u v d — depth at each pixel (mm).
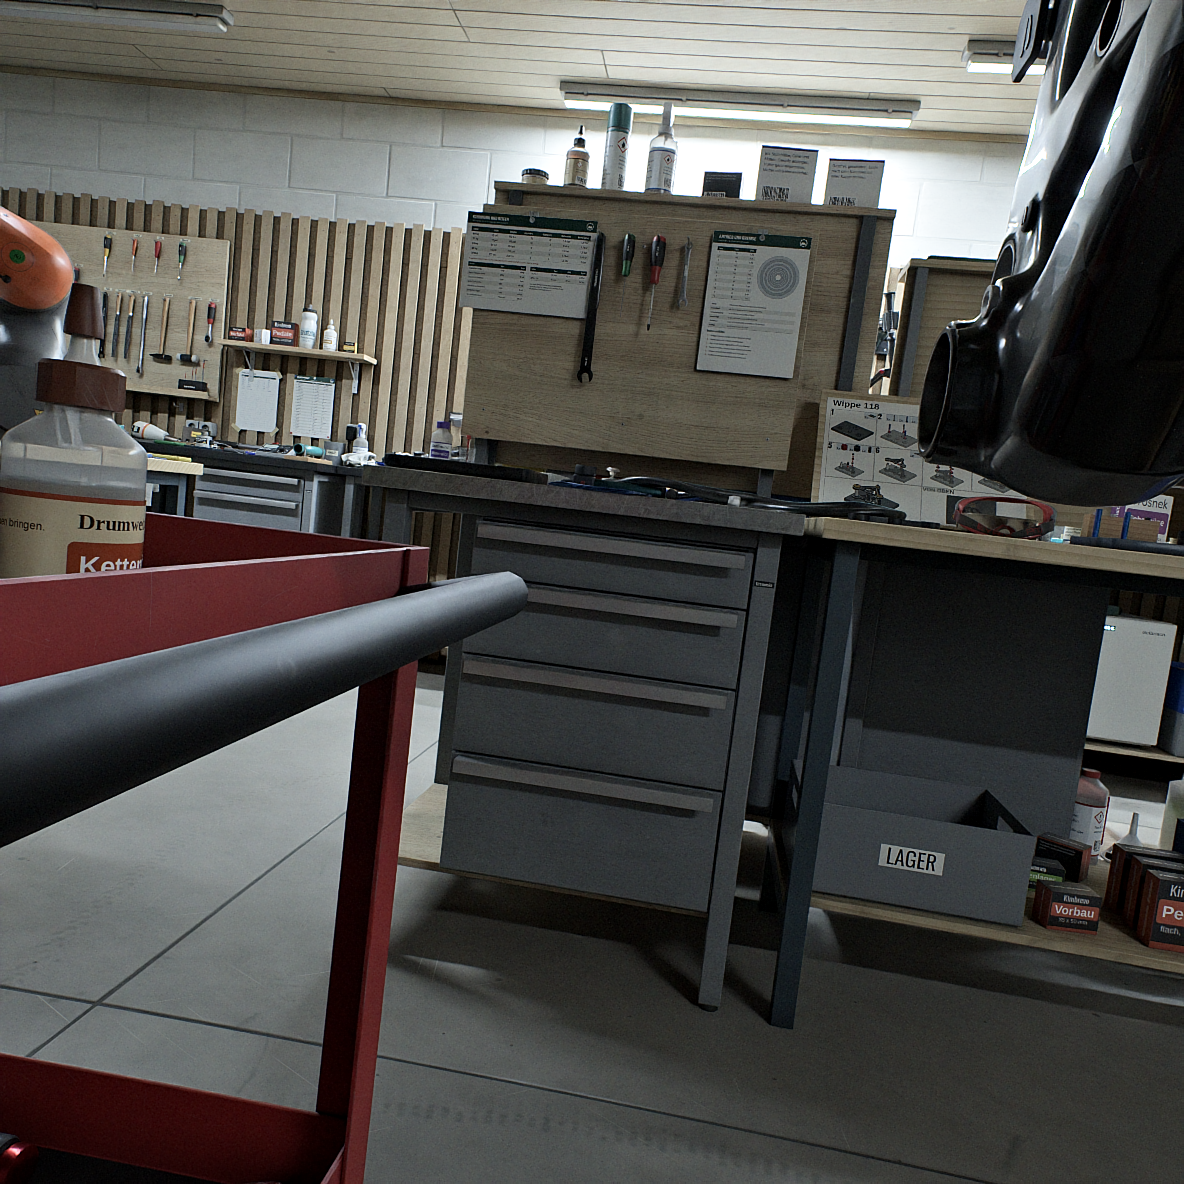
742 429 2081
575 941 1893
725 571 1619
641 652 1650
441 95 4451
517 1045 1515
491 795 1709
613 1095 1418
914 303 2101
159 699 157
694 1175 1270
